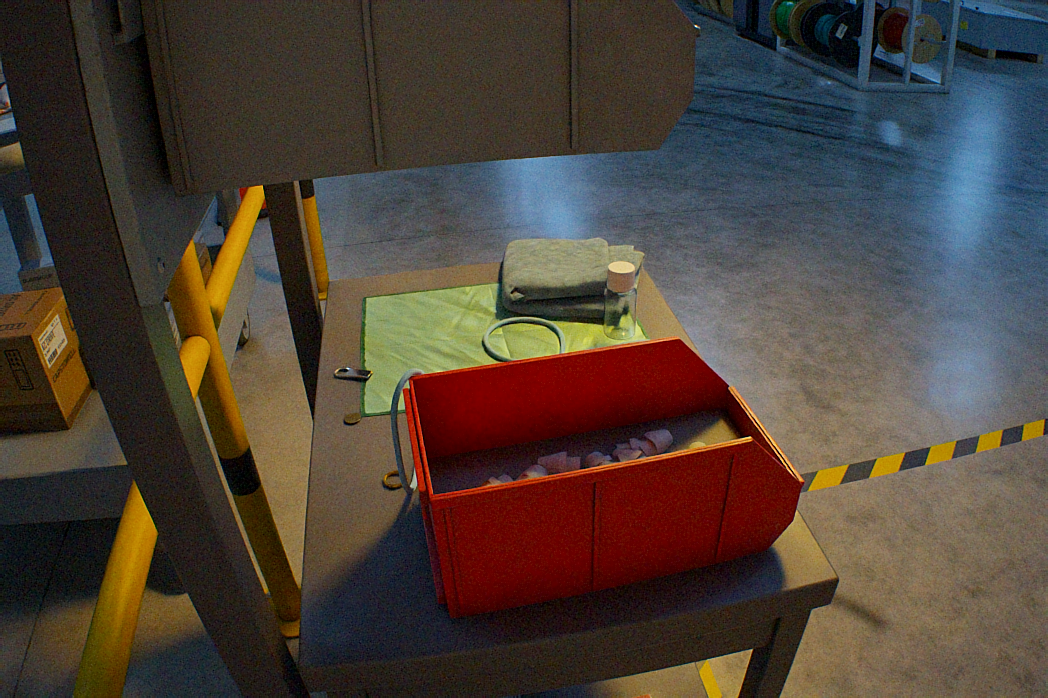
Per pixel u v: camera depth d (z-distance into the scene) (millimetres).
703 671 1106
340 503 663
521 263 982
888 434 1563
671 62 383
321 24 343
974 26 5488
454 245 2434
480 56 366
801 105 3858
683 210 2624
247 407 1731
